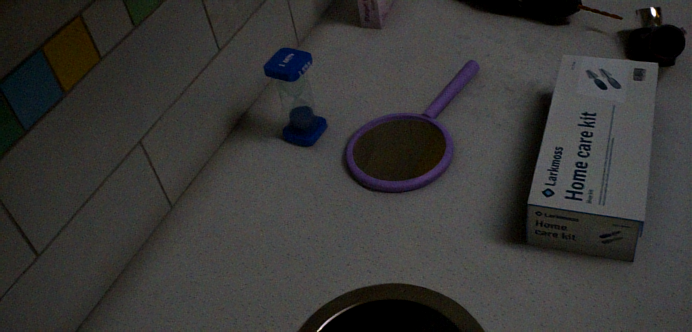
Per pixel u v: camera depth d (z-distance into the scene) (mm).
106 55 648
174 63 734
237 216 756
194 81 771
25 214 596
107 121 663
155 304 689
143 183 726
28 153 586
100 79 644
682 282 617
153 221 752
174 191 776
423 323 664
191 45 753
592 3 932
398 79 879
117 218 701
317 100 874
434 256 679
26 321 619
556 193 637
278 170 796
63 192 630
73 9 600
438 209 720
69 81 612
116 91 666
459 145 781
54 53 591
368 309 660
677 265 630
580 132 686
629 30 879
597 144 672
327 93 881
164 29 710
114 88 663
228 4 798
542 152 675
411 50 918
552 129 695
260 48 875
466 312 628
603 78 737
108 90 656
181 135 768
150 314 681
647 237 657
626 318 601
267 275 694
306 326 643
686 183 694
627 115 693
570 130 690
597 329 598
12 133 568
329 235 718
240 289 686
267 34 884
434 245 688
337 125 835
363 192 753
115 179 687
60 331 659
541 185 646
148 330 668
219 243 733
